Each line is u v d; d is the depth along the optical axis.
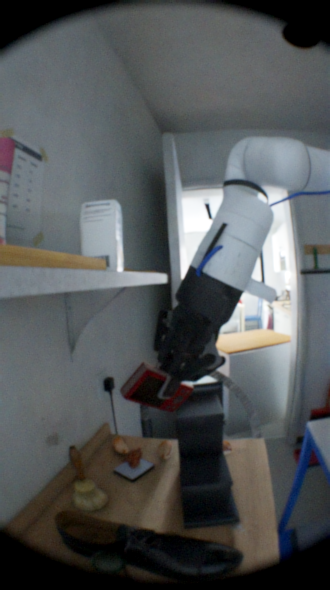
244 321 6.413
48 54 0.416
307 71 0.906
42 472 0.418
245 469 0.520
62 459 0.501
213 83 1.179
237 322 5.461
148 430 0.904
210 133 1.782
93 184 0.766
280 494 1.192
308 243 1.692
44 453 0.445
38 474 0.404
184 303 0.312
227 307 0.306
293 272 1.872
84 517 0.307
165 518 0.376
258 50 0.827
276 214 4.643
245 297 6.384
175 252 1.062
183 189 1.881
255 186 0.298
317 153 0.312
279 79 1.051
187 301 0.310
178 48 0.869
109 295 0.873
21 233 0.454
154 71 1.062
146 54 0.908
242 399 0.833
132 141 1.140
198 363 0.301
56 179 0.568
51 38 0.398
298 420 1.735
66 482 0.464
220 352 2.178
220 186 1.826
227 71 1.050
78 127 0.645
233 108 1.449
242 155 0.300
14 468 0.344
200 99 1.360
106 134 0.844
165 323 0.382
